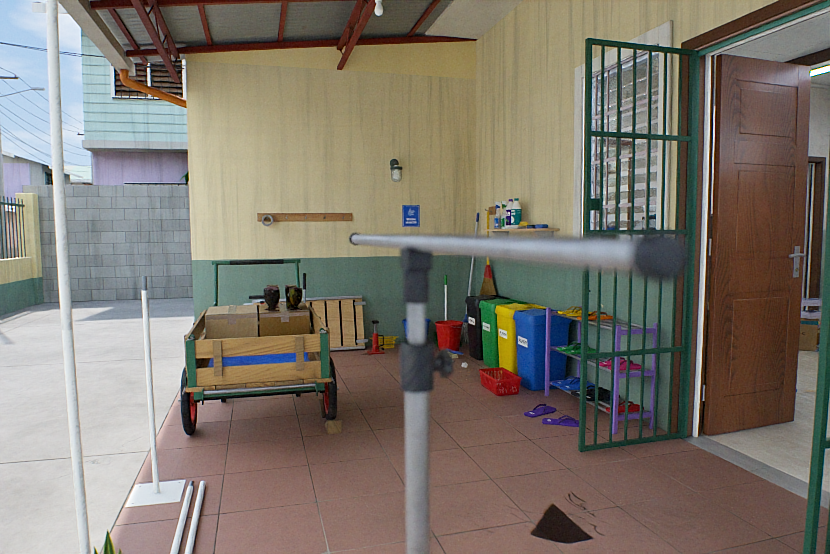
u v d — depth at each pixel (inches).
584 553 77.40
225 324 134.41
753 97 116.68
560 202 165.96
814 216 283.03
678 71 111.20
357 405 146.46
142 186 381.92
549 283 173.87
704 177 116.12
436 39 217.21
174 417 136.86
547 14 168.91
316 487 98.89
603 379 147.61
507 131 199.06
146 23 139.57
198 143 200.19
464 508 90.94
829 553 64.89
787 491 94.14
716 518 85.95
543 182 175.39
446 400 150.12
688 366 118.69
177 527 83.38
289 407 144.85
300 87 207.92
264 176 207.26
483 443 119.19
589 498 93.69
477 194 228.07
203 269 204.33
